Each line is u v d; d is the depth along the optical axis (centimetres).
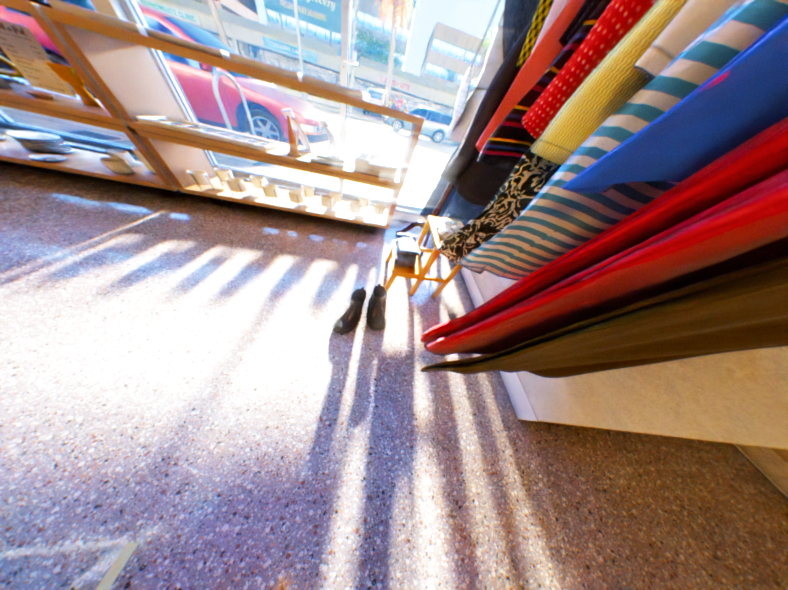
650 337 26.6
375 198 183.3
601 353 37.8
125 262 92.6
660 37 19.6
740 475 81.5
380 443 63.6
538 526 57.4
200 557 42.6
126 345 68.3
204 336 76.0
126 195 130.3
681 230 15.3
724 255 16.5
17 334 64.0
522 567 51.2
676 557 59.0
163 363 66.8
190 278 93.9
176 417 57.8
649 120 21.5
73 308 73.2
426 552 49.6
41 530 41.0
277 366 73.8
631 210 32.7
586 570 53.2
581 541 57.1
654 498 68.9
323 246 136.2
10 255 83.0
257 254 116.0
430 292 124.8
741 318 20.5
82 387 58.1
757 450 86.8
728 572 59.0
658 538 61.3
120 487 46.9
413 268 102.7
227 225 130.2
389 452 62.4
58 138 124.1
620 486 69.3
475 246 57.8
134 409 57.1
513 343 46.7
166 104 109.9
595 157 25.3
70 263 86.2
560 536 56.9
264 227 137.6
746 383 36.3
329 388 72.1
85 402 56.0
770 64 15.0
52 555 39.3
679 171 21.8
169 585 39.7
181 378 64.8
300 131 116.5
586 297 24.8
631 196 30.3
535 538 55.5
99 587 38.1
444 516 54.8
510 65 46.3
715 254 16.4
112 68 86.9
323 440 61.1
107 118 96.6
